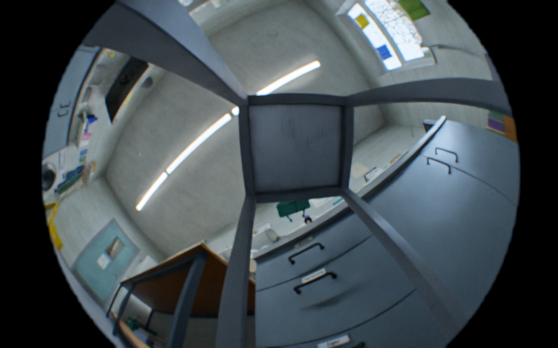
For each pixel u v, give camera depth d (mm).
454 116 726
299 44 1685
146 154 1977
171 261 573
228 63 1706
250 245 329
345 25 1309
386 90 252
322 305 304
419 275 154
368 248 382
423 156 486
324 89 1954
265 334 274
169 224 2467
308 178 571
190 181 2225
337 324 227
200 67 110
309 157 545
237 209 2457
